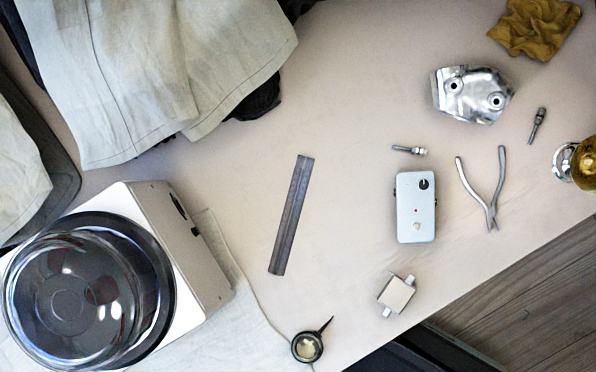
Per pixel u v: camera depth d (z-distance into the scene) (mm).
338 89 1376
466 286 1432
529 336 2268
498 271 1420
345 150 1398
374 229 1425
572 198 1379
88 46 1209
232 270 1467
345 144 1396
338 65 1367
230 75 1273
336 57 1364
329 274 1452
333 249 1441
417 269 1434
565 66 1332
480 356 2167
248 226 1447
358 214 1422
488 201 1394
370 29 1349
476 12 1326
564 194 1379
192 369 1520
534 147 1366
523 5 1316
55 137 1440
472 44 1338
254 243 1453
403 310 1453
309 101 1385
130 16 1195
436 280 1435
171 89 1235
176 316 1233
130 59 1194
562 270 2217
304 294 1465
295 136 1401
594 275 2211
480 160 1379
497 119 1361
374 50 1356
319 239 1439
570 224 1389
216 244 1459
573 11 1311
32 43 1260
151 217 1228
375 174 1403
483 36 1334
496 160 1377
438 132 1376
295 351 1471
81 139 1331
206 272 1349
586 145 1203
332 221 1429
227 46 1236
